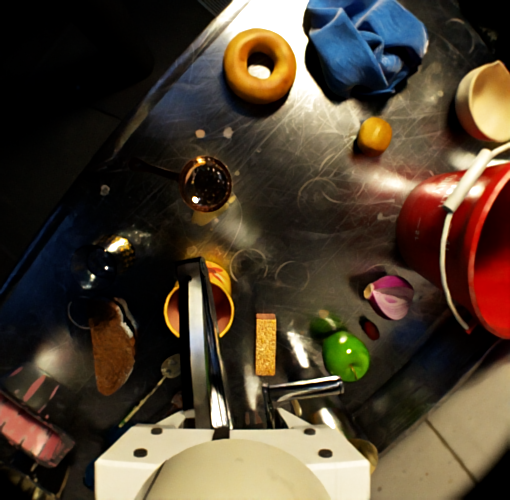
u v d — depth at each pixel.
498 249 0.432
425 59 0.404
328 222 0.449
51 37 1.101
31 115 1.166
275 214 0.440
